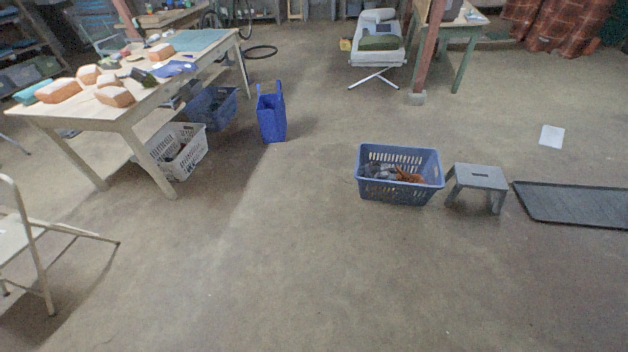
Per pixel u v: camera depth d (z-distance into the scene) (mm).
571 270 1446
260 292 1483
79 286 1598
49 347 1364
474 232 1659
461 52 3881
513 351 1200
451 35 2585
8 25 3922
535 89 2911
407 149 1925
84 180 2346
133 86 1790
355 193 1983
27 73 3899
